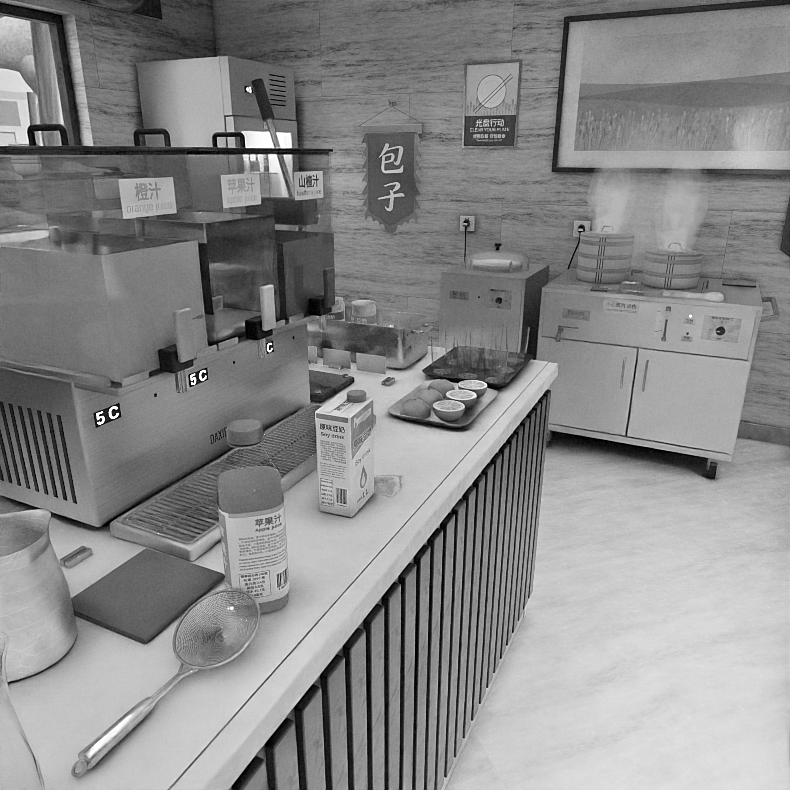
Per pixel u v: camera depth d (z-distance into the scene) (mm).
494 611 1681
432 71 3757
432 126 3855
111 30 3597
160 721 703
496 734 1776
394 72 3854
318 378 1720
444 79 3741
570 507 2917
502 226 3859
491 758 1706
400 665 1123
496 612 1704
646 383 3120
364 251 4308
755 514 2863
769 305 3381
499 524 1582
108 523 1073
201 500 1104
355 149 4112
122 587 905
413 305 4274
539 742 1752
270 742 762
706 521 2808
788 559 2546
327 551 1004
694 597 2326
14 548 815
